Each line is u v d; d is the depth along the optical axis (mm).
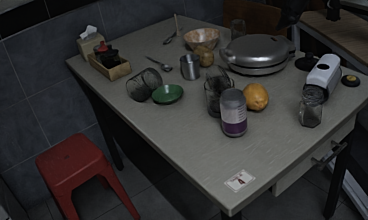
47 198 1743
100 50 1214
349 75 937
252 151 760
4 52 1287
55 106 1556
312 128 791
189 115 925
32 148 1567
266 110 886
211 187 689
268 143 774
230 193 666
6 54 1297
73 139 1428
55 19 1371
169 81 1114
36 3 1284
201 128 866
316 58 1079
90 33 1412
